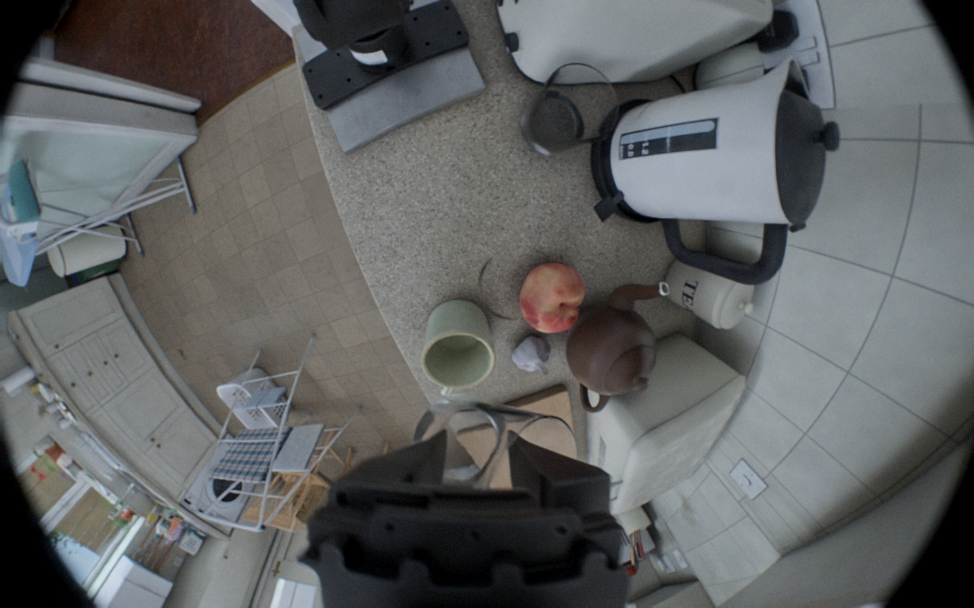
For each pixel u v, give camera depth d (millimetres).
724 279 271
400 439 1677
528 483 76
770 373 267
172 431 930
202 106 705
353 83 206
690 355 367
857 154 92
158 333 1056
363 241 295
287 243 1078
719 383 291
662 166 200
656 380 350
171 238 894
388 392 1491
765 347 277
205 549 708
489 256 327
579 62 191
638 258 362
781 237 135
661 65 196
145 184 709
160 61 486
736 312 271
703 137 147
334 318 1261
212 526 843
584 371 299
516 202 307
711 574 319
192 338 1134
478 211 304
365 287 1228
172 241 901
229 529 942
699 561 387
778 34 107
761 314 282
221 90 710
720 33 114
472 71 229
